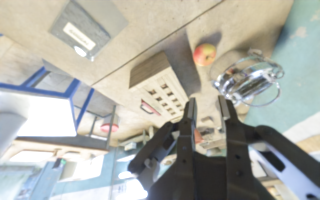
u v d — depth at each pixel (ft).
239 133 0.244
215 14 0.770
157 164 0.279
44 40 0.726
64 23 0.654
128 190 8.209
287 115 1.365
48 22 0.657
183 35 0.850
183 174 0.200
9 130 1.300
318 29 0.742
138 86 0.816
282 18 0.872
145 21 0.735
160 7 0.688
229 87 0.916
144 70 0.873
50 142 2.757
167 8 0.698
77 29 0.687
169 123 0.341
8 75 3.525
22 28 0.660
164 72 0.749
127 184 8.513
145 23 0.744
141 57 0.940
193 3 0.700
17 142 2.353
